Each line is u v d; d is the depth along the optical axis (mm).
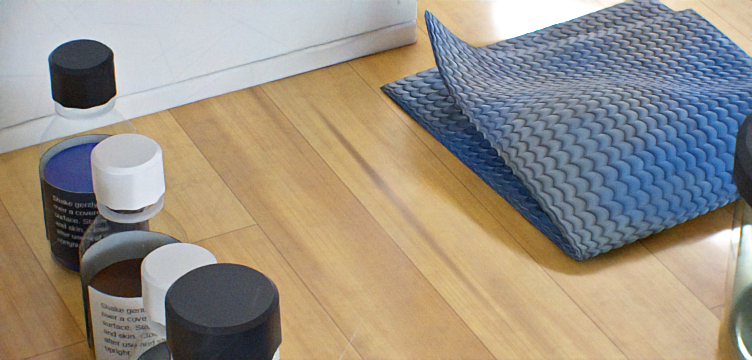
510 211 803
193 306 545
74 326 745
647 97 820
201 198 811
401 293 761
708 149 803
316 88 878
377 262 777
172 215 802
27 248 784
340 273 771
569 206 784
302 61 883
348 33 886
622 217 783
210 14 848
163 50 846
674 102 818
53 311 753
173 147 841
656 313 751
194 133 849
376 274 770
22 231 793
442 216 801
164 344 668
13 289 763
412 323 746
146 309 635
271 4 859
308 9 870
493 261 777
